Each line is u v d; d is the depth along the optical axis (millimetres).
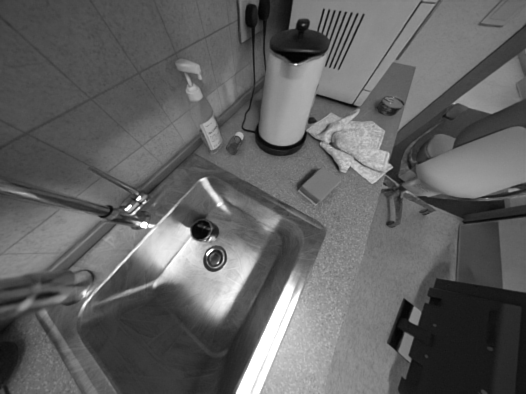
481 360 595
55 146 199
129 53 215
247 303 388
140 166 316
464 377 600
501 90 1949
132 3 193
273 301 263
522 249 814
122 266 291
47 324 244
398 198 1131
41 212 220
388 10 302
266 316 254
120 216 259
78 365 221
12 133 167
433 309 832
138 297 361
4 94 152
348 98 465
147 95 261
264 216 403
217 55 339
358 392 779
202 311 383
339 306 246
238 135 399
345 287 258
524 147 516
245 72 451
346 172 370
